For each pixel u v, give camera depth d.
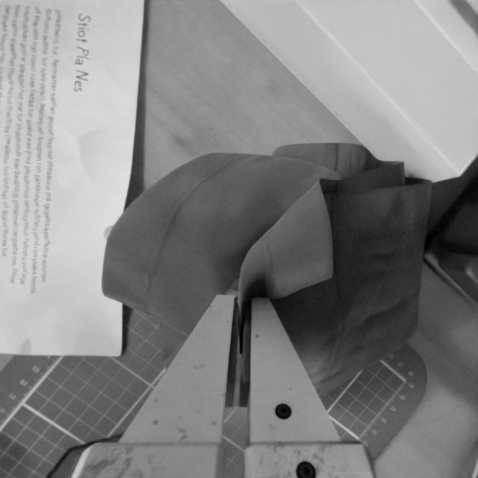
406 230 0.158
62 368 0.171
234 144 0.180
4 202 0.163
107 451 0.051
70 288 0.168
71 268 0.168
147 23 0.168
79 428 0.174
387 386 0.202
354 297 0.139
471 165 0.204
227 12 0.174
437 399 0.212
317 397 0.069
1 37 0.157
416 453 0.213
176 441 0.056
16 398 0.168
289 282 0.098
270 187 0.135
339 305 0.130
